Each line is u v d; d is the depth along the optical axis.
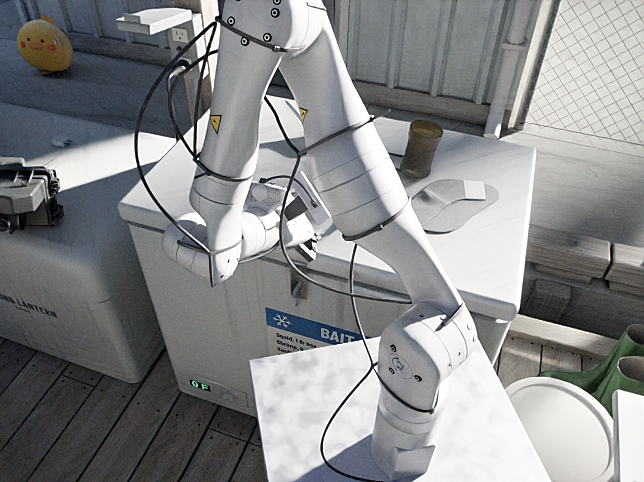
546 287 2.225
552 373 1.859
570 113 3.210
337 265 1.125
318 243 1.155
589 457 1.315
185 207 1.234
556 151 2.917
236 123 0.617
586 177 2.753
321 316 1.263
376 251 0.644
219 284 1.315
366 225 0.612
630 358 1.548
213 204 0.673
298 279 1.189
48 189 1.440
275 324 1.346
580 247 2.167
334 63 0.623
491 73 2.902
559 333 1.949
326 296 1.209
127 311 1.659
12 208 1.315
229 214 0.688
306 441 0.879
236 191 0.672
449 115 3.121
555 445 1.338
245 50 0.572
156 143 1.820
